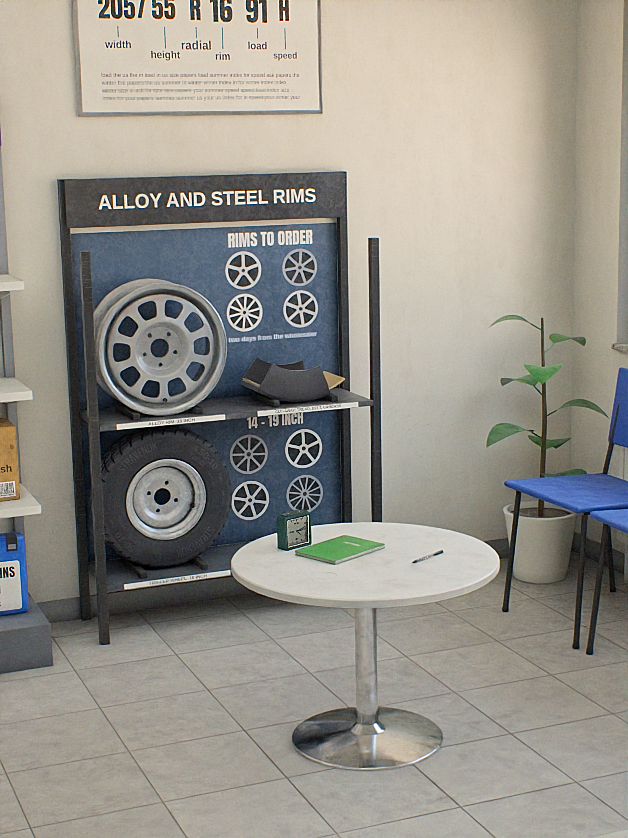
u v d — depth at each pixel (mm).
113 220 4713
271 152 4928
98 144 4695
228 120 4849
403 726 3924
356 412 5223
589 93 5264
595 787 3581
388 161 5101
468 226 5268
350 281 5124
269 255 4989
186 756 3811
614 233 5196
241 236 4937
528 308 5426
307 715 4070
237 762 3768
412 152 5131
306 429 5157
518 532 5208
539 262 5409
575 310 5487
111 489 4690
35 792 3615
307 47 4898
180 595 5072
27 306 4697
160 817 3467
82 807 3528
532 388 5493
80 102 4636
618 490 4732
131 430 4906
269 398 4853
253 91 4851
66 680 4375
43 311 4720
